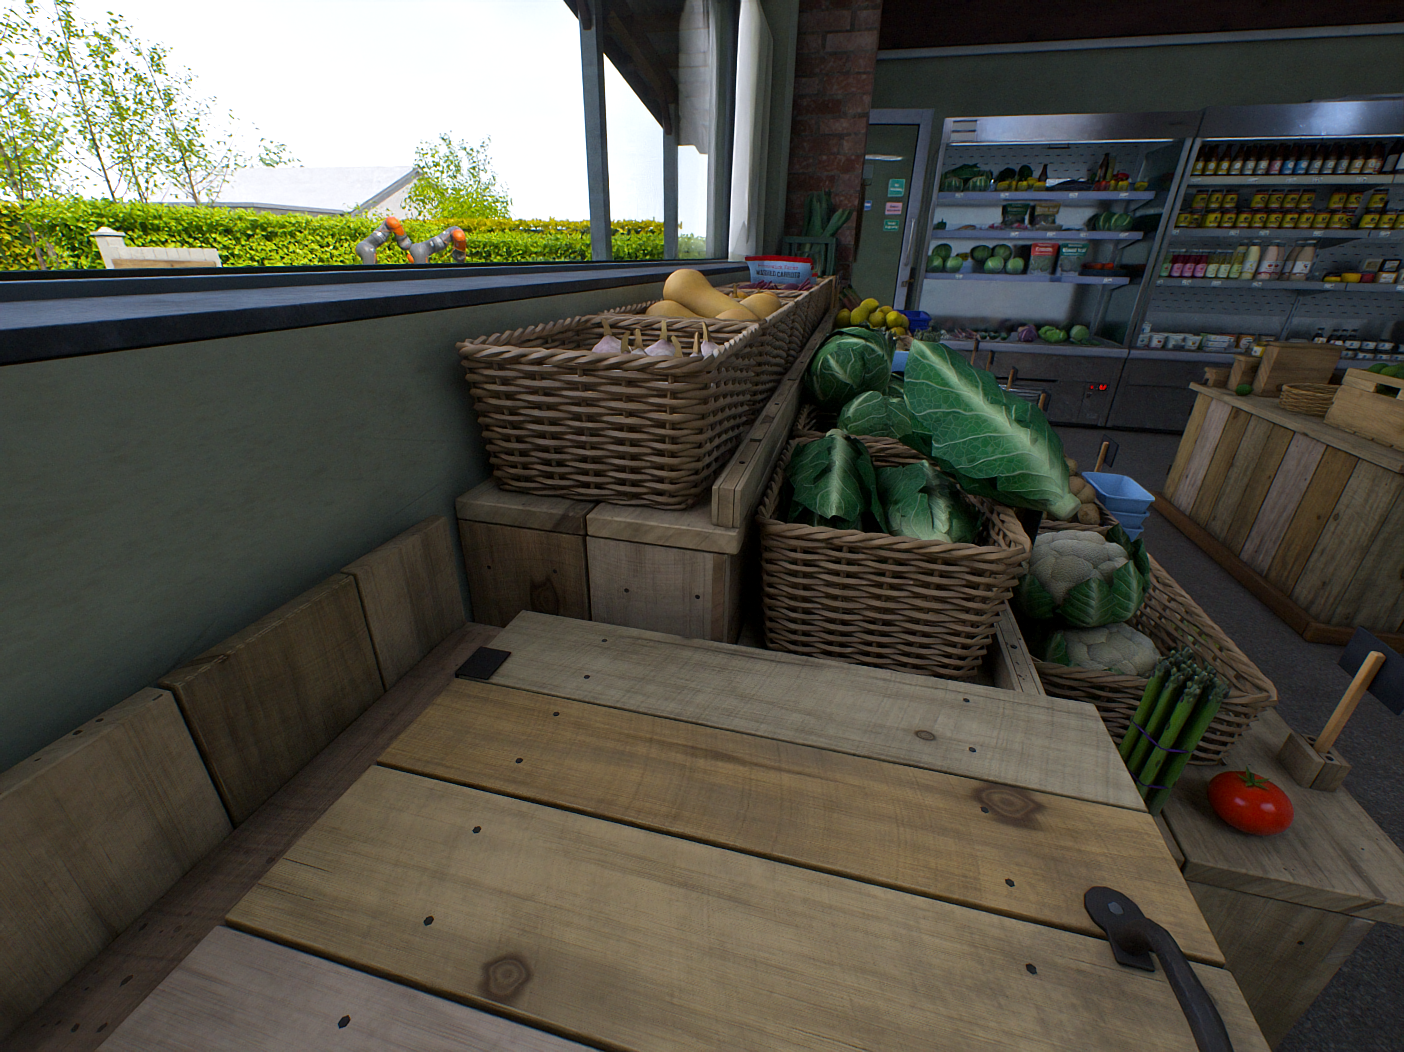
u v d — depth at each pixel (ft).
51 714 1.060
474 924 1.058
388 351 1.726
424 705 1.644
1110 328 14.593
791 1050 0.899
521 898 1.102
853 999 0.962
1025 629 2.836
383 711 1.620
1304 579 6.834
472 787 1.342
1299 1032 3.216
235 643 1.264
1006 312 15.803
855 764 1.404
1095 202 14.403
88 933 1.042
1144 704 1.901
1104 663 2.294
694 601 1.949
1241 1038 0.923
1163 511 9.709
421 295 1.825
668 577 1.936
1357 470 6.310
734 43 7.803
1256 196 13.006
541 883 1.129
